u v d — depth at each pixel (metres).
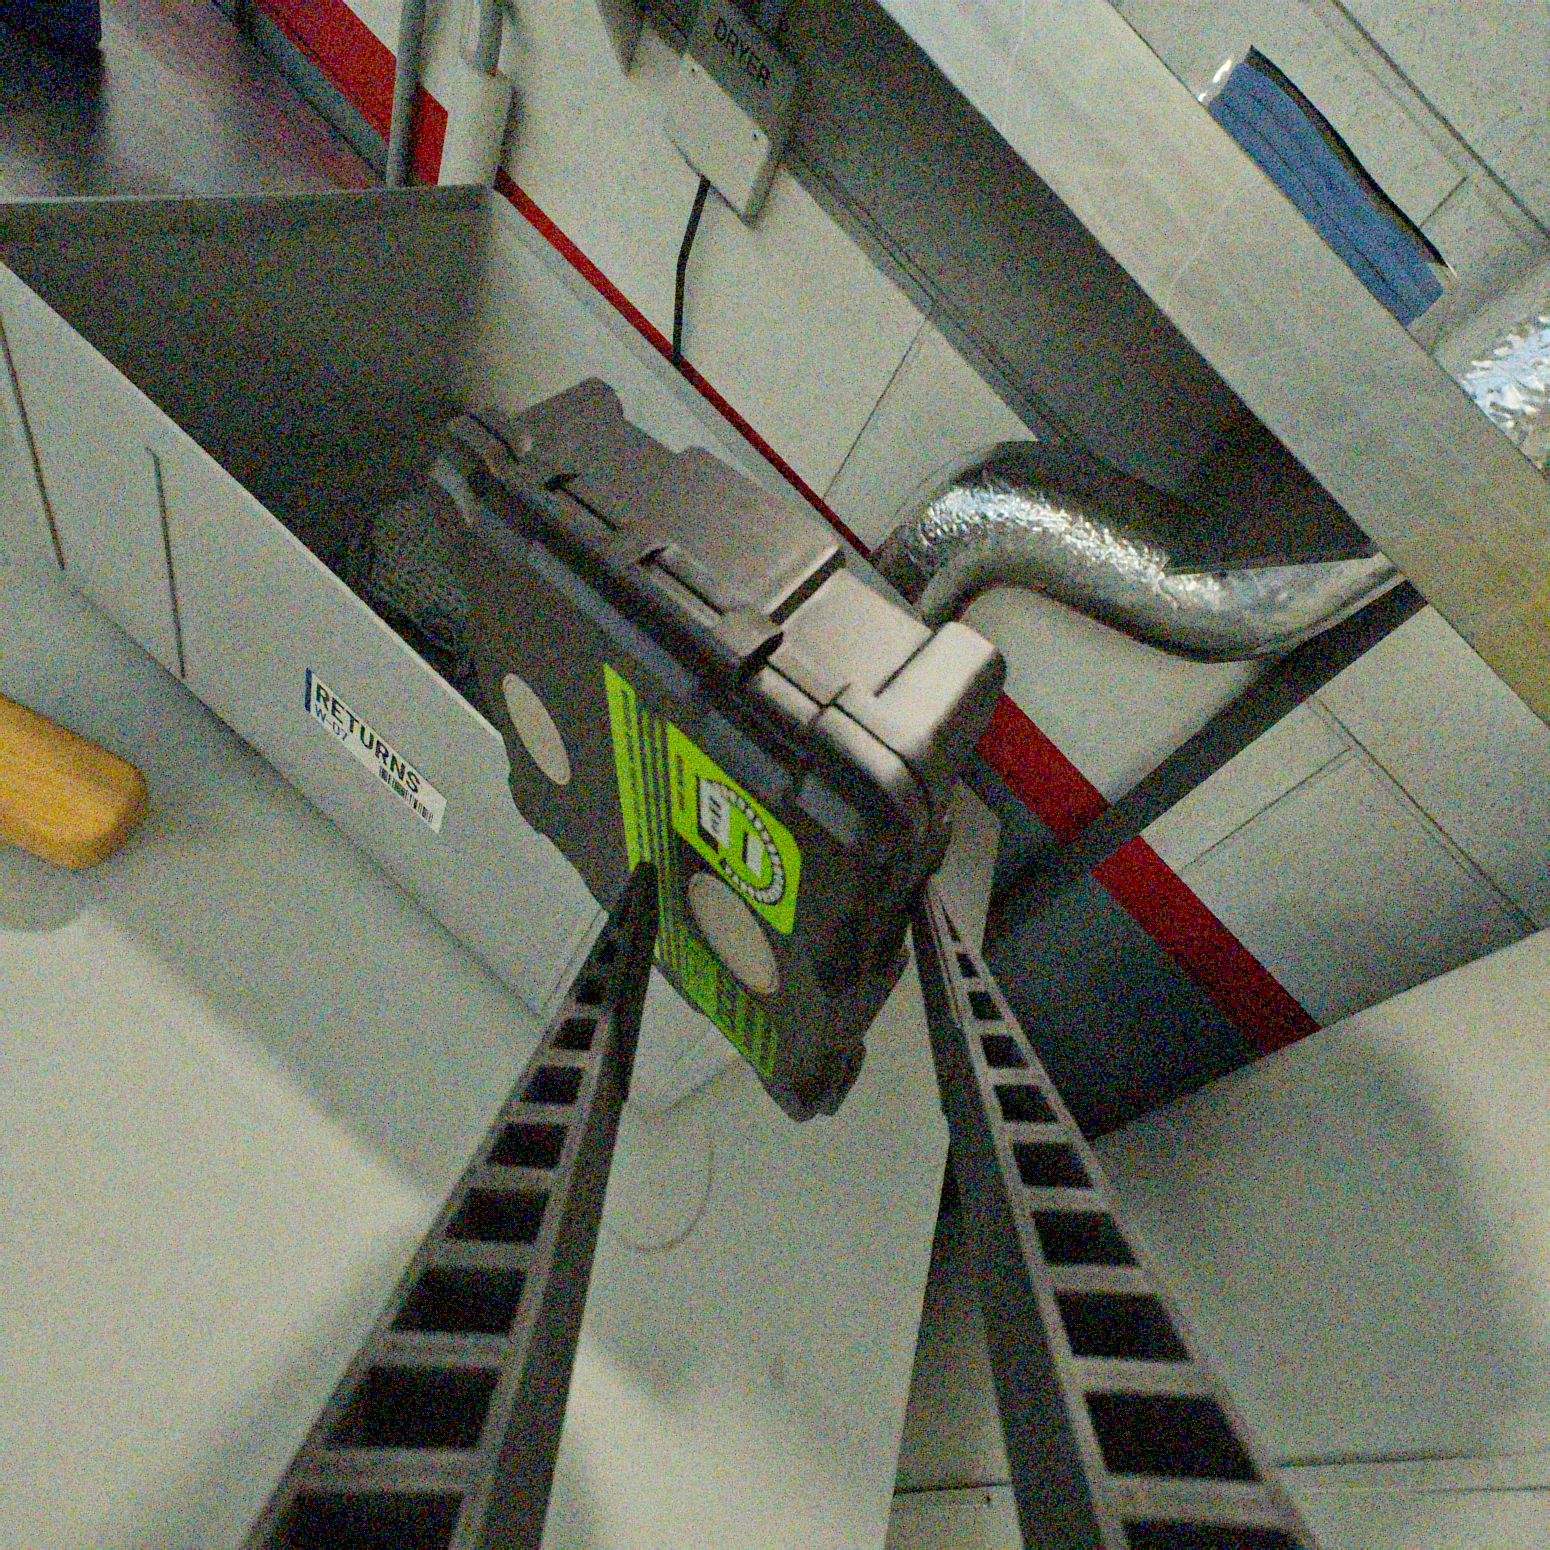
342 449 0.473
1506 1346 0.296
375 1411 0.086
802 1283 0.370
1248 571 0.454
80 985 0.275
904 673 0.135
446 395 0.551
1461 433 0.234
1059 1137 0.113
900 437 0.602
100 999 0.276
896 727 0.121
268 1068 0.293
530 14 0.573
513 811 0.284
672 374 0.492
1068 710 0.645
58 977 0.273
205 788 0.332
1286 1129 0.432
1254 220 0.231
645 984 0.158
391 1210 0.292
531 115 0.606
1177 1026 0.744
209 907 0.310
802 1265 0.375
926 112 0.500
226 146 0.570
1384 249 0.270
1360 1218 0.363
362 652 0.274
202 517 0.273
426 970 0.346
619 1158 0.352
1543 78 0.391
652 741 0.146
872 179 0.530
